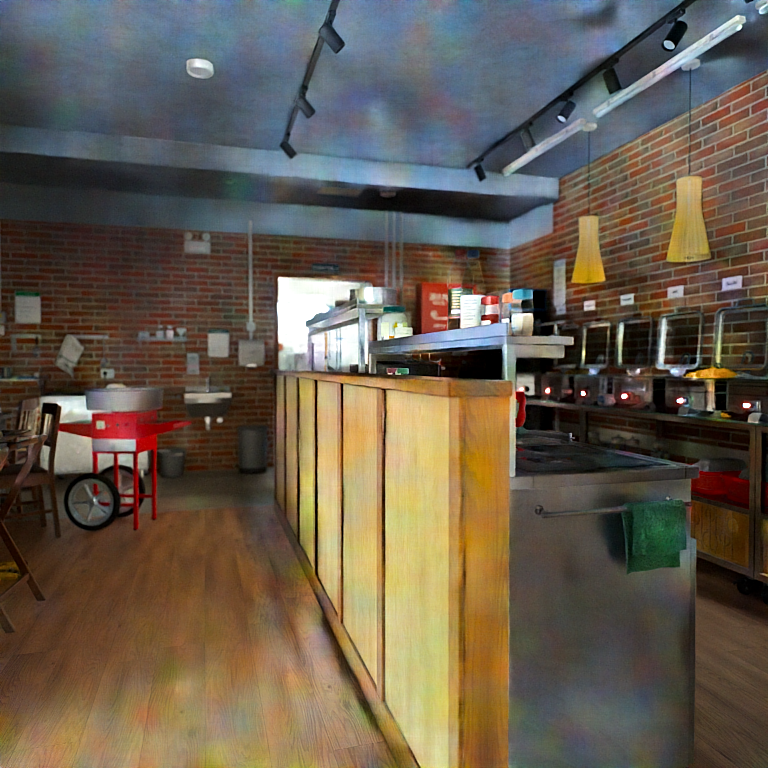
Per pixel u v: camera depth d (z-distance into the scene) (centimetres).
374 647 200.1
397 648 176.1
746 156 380.1
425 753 154.0
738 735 187.1
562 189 575.0
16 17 311.3
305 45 338.6
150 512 470.2
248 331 664.2
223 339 656.7
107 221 622.4
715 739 185.1
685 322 429.1
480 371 742.9
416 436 159.2
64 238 611.8
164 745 182.2
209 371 653.5
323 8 303.5
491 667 132.7
